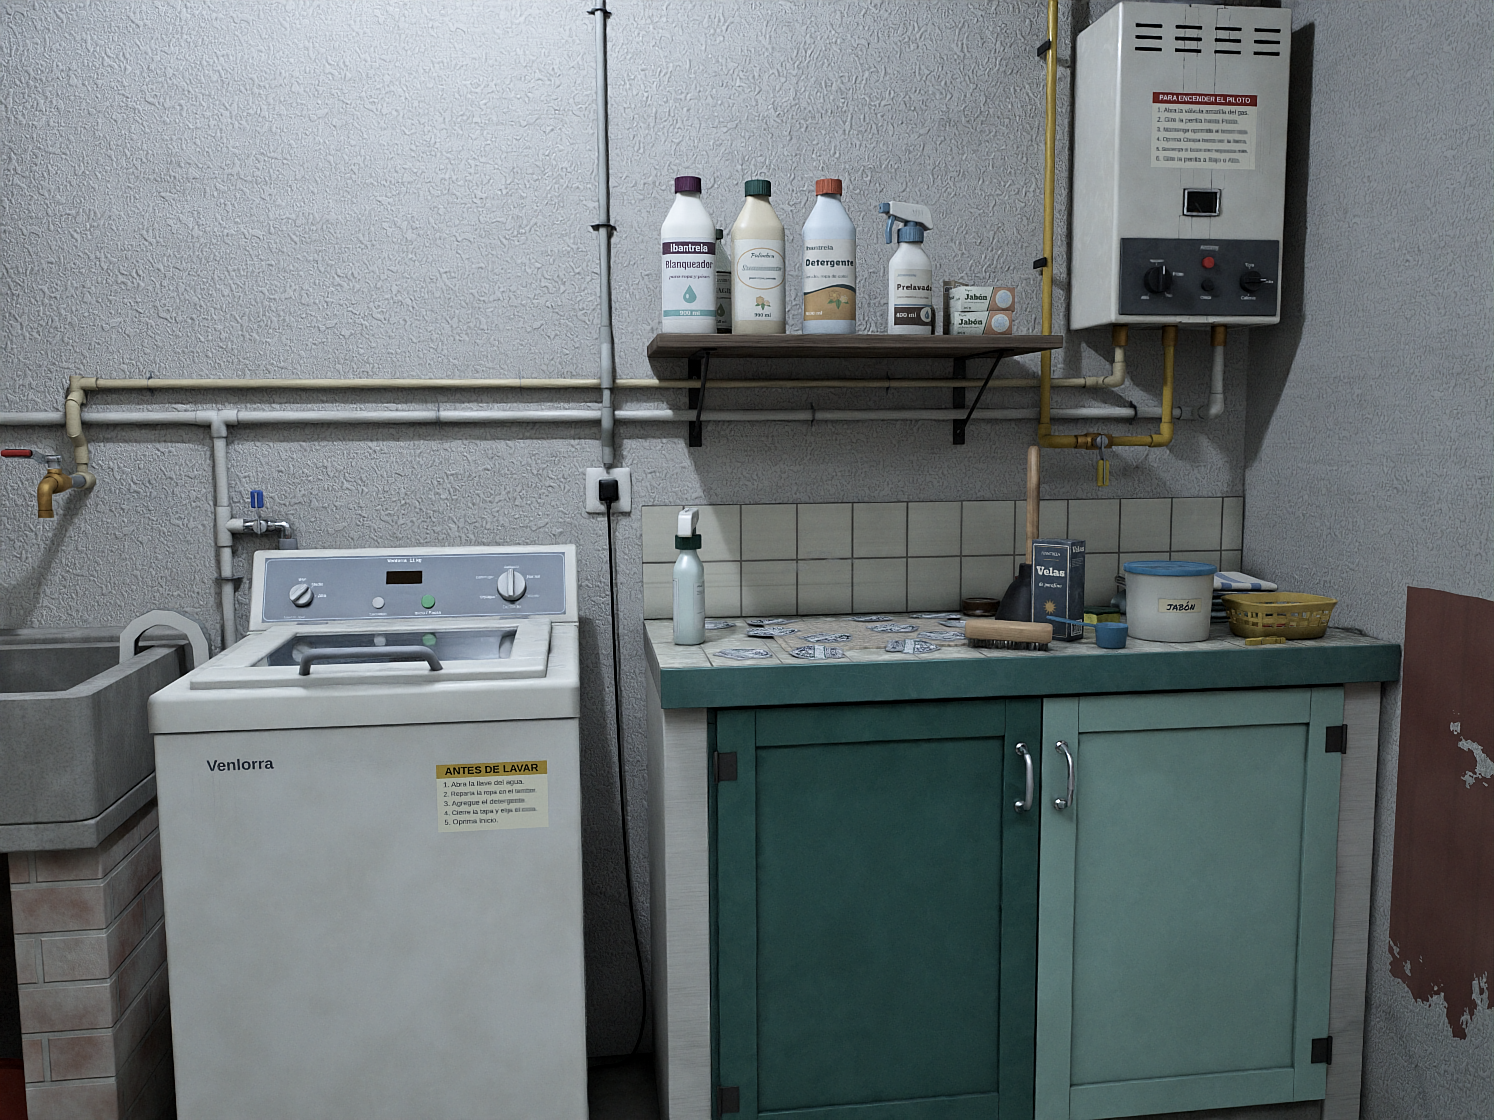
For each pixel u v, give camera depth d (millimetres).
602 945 2396
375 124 2176
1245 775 2021
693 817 1909
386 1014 1687
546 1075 1728
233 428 2197
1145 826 2005
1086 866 1998
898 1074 1991
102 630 2146
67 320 2139
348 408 2221
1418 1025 1992
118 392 2164
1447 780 1911
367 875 1662
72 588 2188
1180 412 2415
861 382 2324
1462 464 1865
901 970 1972
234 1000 1655
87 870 1741
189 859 1627
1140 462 2445
